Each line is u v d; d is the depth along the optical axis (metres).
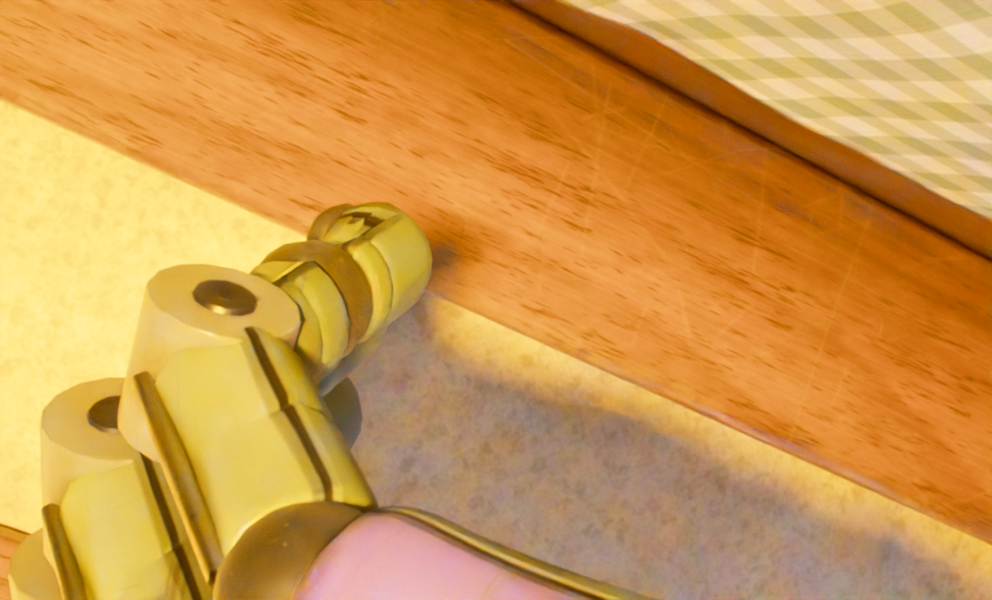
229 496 0.148
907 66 0.349
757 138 0.485
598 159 0.467
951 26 0.310
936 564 0.567
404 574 0.134
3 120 0.442
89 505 0.177
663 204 0.476
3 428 0.451
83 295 0.455
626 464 0.520
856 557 0.555
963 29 0.309
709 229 0.482
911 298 0.510
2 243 0.445
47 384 0.454
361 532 0.137
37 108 0.412
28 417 0.453
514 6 0.454
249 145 0.432
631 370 0.479
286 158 0.436
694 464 0.529
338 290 0.182
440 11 0.446
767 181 0.487
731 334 0.489
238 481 0.149
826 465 0.507
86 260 0.454
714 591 0.537
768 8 0.350
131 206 0.456
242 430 0.155
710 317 0.486
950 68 0.337
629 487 0.521
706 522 0.533
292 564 0.138
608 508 0.520
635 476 0.522
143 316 0.167
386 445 0.491
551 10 0.443
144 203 0.458
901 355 0.511
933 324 0.514
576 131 0.464
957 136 0.387
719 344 0.488
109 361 0.459
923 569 0.565
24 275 0.449
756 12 0.357
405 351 0.490
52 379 0.454
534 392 0.506
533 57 0.457
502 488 0.506
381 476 0.492
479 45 0.451
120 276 0.458
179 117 0.425
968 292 0.517
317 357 0.177
